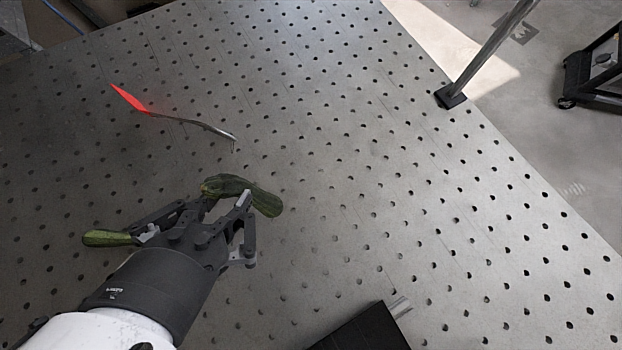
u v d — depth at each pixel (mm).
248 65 653
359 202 528
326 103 608
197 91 632
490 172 539
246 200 298
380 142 570
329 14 701
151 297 164
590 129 1485
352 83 624
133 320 156
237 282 485
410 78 624
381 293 471
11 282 501
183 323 176
